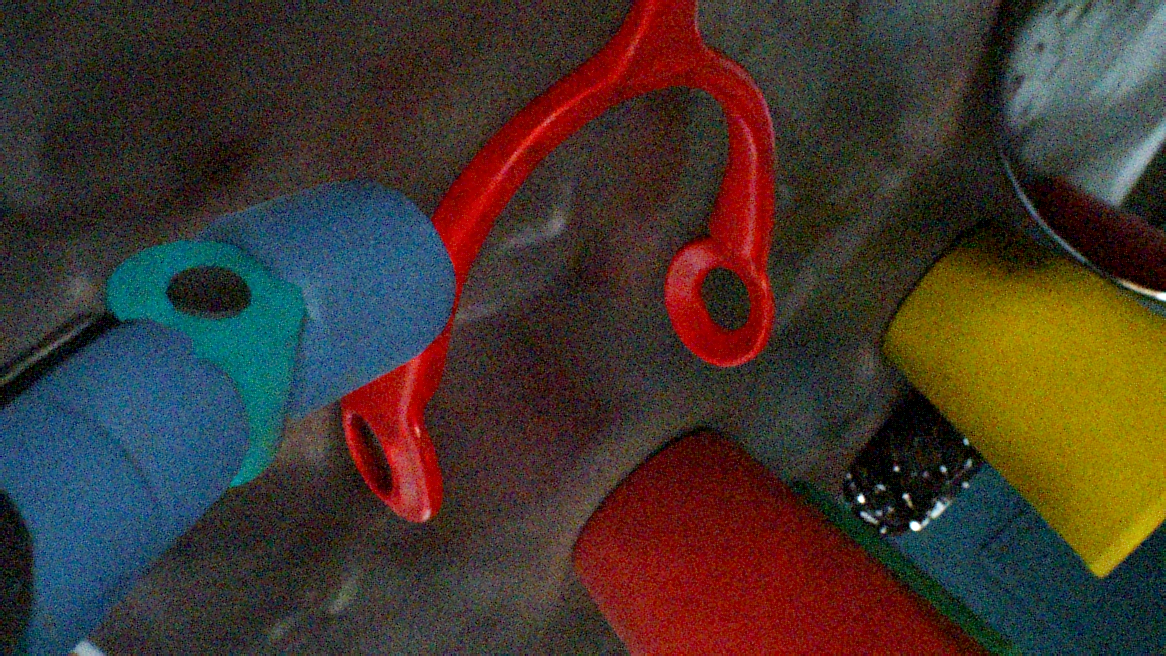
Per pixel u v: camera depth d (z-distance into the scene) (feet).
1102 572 0.996
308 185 0.435
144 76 0.353
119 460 0.202
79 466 0.195
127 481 0.201
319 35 0.389
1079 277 1.043
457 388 0.623
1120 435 0.946
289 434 0.543
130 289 0.236
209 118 0.381
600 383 0.748
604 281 0.653
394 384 0.483
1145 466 0.931
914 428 1.372
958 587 5.204
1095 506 0.964
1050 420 0.985
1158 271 0.745
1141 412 0.942
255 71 0.381
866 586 0.829
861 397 1.248
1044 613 5.103
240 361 0.231
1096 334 0.987
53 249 0.375
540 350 0.658
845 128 0.733
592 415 0.776
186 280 0.242
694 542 0.855
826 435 1.259
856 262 0.928
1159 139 0.696
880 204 0.873
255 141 0.402
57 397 0.204
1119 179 0.734
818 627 0.798
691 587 0.841
